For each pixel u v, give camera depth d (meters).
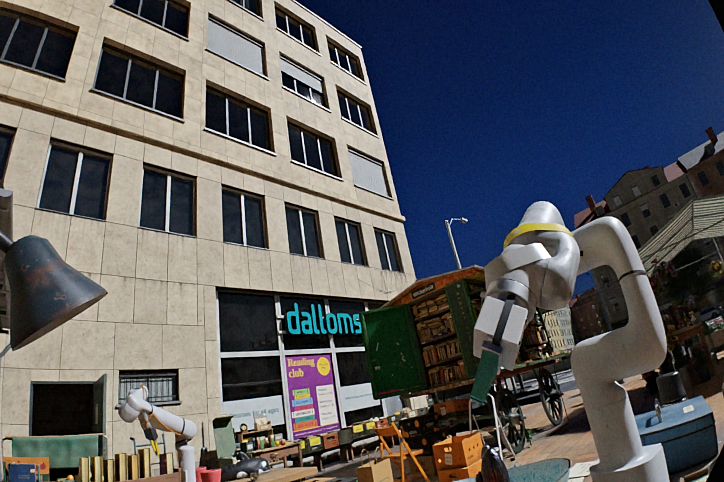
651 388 6.061
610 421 0.577
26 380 5.450
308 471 2.037
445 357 5.773
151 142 8.892
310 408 9.454
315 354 10.228
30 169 6.667
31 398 5.413
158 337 7.337
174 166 9.109
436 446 4.002
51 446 3.519
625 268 0.604
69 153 7.509
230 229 9.774
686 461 0.572
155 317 7.449
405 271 14.424
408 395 5.877
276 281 9.955
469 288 5.629
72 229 6.895
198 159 9.703
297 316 10.016
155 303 7.557
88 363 6.260
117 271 7.245
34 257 0.263
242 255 9.525
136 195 8.131
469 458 3.809
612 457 0.563
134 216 7.923
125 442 6.183
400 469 4.555
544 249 0.564
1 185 2.247
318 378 9.989
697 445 0.564
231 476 2.081
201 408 7.382
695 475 0.490
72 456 3.622
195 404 7.331
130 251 7.584
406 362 5.944
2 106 6.584
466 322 5.428
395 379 5.837
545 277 0.529
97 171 7.833
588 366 0.619
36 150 6.867
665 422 0.656
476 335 0.513
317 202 12.367
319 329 10.448
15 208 6.242
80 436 3.769
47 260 0.270
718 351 7.750
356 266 12.499
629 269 0.599
